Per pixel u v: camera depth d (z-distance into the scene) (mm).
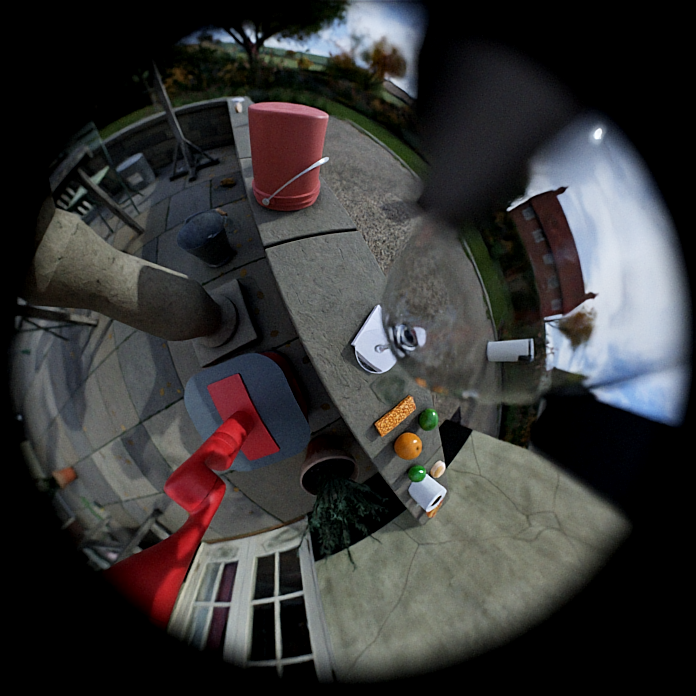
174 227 426
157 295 150
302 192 205
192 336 312
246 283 660
